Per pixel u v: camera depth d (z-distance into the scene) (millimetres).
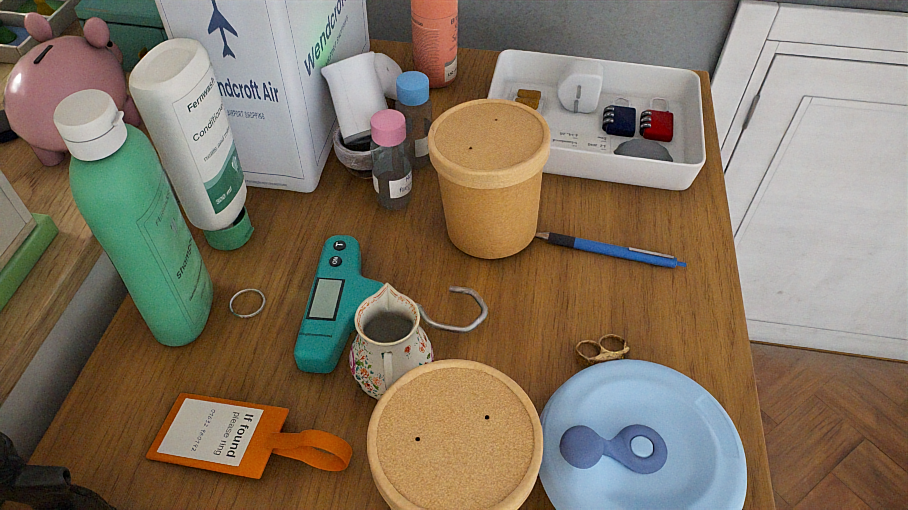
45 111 558
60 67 567
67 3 772
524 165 524
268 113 592
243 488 473
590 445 415
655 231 635
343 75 604
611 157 647
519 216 571
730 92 989
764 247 1216
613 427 460
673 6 923
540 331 560
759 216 1162
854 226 1146
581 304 579
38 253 550
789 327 1371
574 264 608
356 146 680
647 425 460
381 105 622
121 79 614
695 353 548
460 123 569
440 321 566
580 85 716
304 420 507
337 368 536
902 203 1093
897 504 1211
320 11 611
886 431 1302
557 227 637
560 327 563
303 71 589
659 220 644
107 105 408
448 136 558
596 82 710
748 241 1211
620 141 713
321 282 556
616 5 935
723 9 915
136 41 688
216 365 537
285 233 629
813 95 972
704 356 546
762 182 1101
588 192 668
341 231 631
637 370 478
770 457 1266
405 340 454
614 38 972
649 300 582
